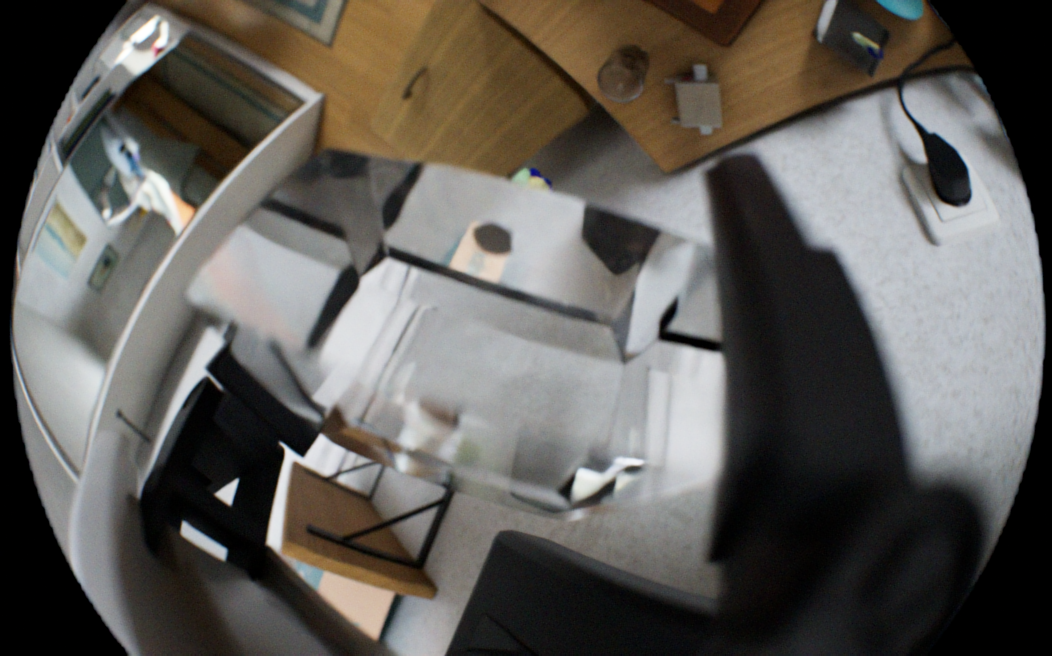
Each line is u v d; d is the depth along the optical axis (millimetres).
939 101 100
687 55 262
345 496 561
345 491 601
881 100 174
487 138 681
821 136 237
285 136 1283
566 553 76
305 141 1548
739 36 219
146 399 1031
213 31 908
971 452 59
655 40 262
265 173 1342
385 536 441
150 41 651
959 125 81
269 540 1255
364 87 1266
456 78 566
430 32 482
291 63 1171
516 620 64
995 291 63
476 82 564
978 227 75
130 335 752
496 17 443
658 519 205
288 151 1431
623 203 490
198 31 819
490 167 754
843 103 220
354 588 287
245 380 59
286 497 386
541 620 60
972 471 53
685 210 365
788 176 258
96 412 570
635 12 242
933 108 110
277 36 1013
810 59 197
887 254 152
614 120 761
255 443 60
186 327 1303
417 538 421
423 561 370
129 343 758
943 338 100
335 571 266
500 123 637
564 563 68
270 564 53
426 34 487
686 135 345
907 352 121
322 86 1292
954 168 82
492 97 586
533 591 67
